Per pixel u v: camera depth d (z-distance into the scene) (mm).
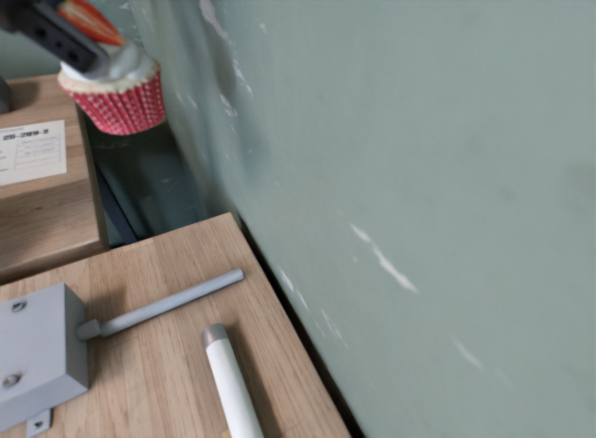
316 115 201
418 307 173
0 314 353
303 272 331
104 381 352
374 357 245
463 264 135
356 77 156
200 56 417
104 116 249
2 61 887
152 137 1172
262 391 340
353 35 149
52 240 512
